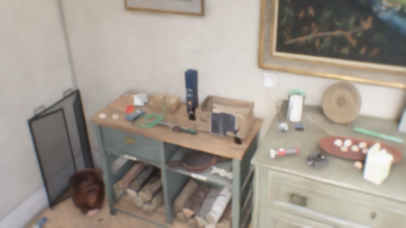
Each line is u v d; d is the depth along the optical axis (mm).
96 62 2943
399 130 1940
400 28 1895
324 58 2124
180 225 2671
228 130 2259
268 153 1815
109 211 2962
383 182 1600
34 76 2747
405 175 1634
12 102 2607
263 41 2219
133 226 2814
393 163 1710
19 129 2697
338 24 2019
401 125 1929
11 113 2614
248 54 2344
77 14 2827
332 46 2080
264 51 2248
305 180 1709
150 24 2575
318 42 2104
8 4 2463
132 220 2868
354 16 1967
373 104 2129
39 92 2813
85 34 2874
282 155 1797
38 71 2774
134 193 2818
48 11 2774
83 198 2801
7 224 2706
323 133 1950
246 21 2262
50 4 2781
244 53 2353
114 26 2719
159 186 2761
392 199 1568
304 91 2281
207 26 2390
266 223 1918
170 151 2510
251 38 2292
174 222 2698
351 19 1980
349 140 1825
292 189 1760
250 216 2710
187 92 2505
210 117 2280
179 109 2622
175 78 2669
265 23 2174
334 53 2090
